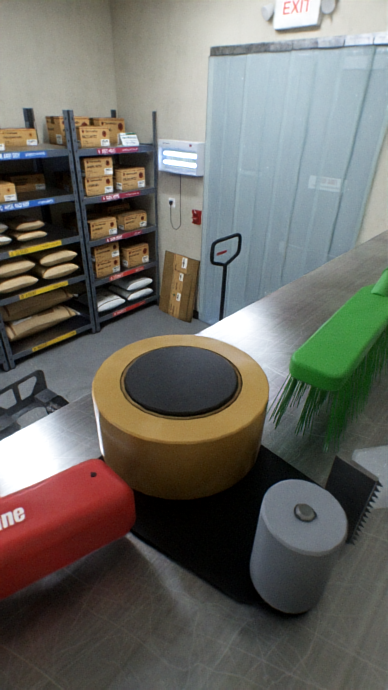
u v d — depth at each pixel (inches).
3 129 115.17
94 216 145.35
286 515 6.27
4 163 128.81
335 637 6.68
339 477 7.48
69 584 7.31
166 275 166.93
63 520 6.60
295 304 18.11
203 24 115.12
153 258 172.52
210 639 6.61
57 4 122.72
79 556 6.96
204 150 131.76
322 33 95.76
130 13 130.58
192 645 6.53
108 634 6.63
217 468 8.35
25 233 124.38
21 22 117.39
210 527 8.25
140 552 7.87
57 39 126.54
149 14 125.90
